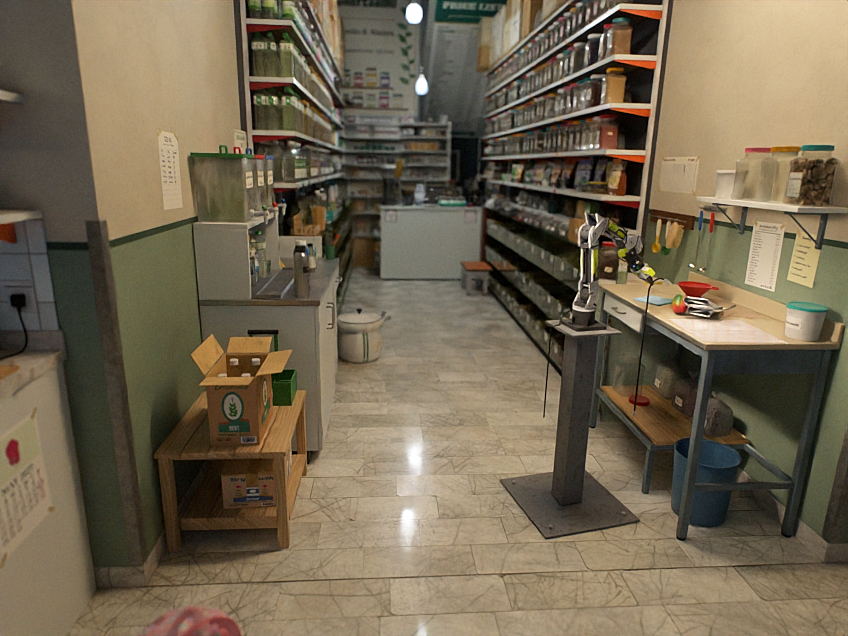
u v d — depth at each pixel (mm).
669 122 3427
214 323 2634
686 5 3237
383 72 8875
